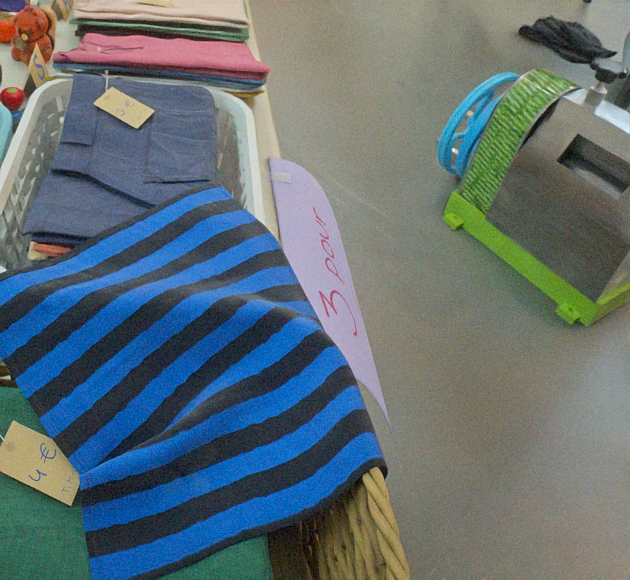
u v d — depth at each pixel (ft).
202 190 2.110
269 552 1.449
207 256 1.921
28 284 1.716
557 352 5.035
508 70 8.893
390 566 1.211
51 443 1.576
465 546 3.824
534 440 4.412
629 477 4.215
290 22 9.743
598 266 5.042
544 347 5.070
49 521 1.457
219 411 1.575
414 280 5.594
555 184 5.262
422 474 4.182
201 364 1.703
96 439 1.588
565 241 5.250
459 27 9.962
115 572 1.381
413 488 4.103
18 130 2.395
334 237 2.741
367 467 1.362
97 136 2.361
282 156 6.968
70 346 1.669
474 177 5.976
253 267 1.894
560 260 5.322
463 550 3.805
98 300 1.689
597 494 4.114
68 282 1.751
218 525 1.418
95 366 1.662
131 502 1.493
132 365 1.671
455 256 5.861
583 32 9.588
